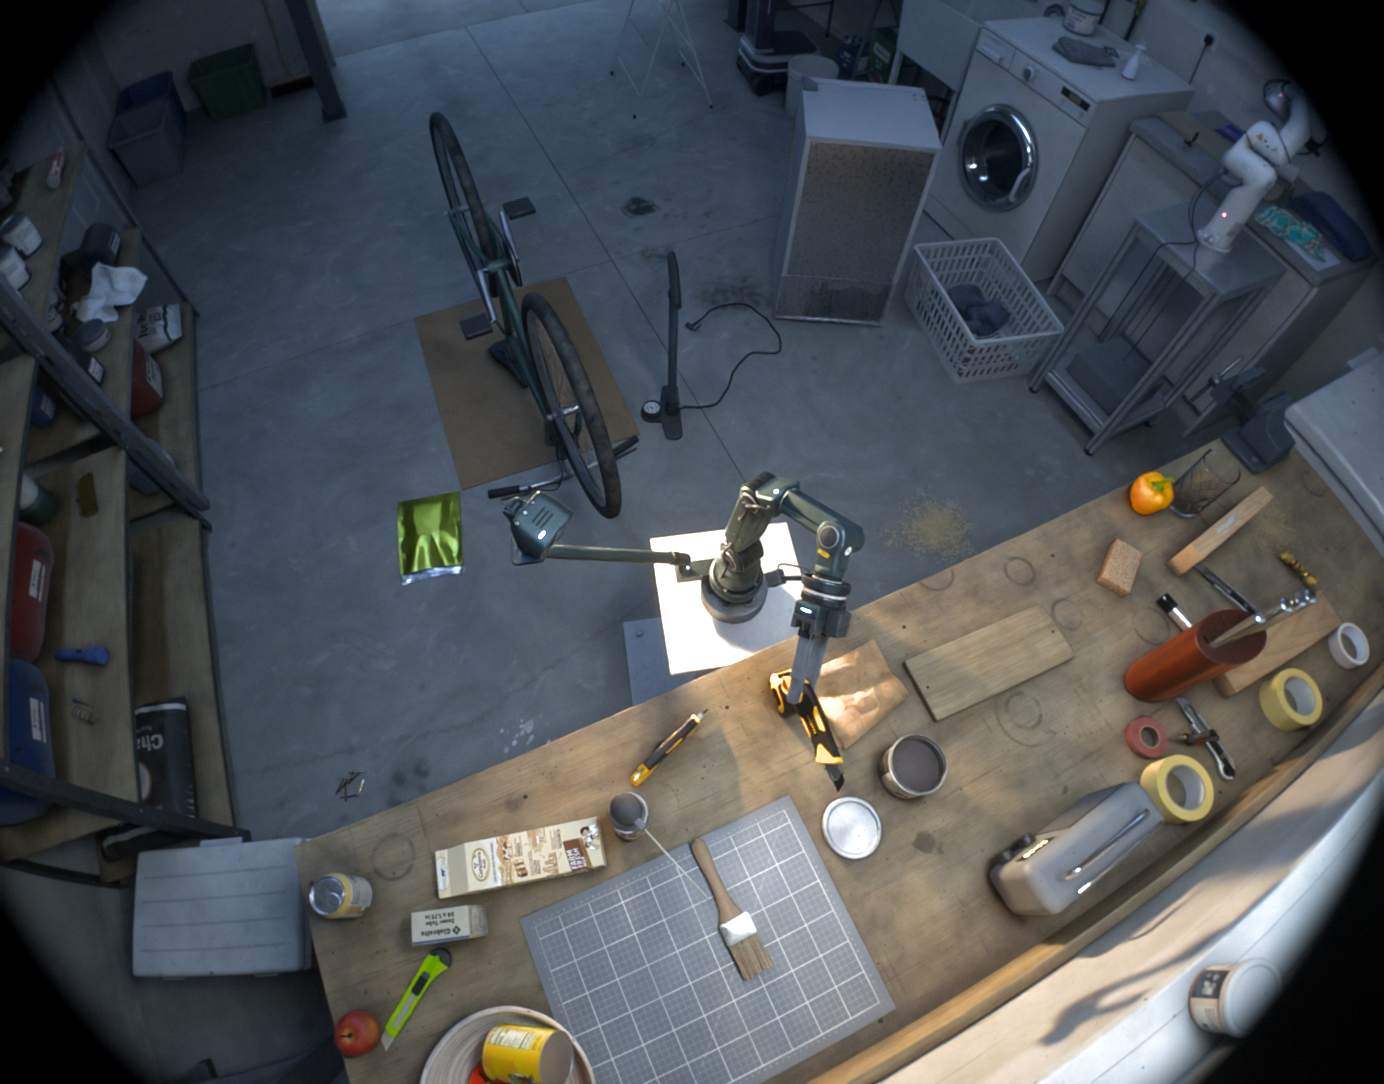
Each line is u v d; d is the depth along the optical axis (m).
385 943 0.989
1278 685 1.147
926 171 2.276
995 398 2.738
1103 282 2.232
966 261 3.186
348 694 2.095
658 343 2.878
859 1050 0.920
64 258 2.443
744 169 3.550
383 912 1.013
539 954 0.986
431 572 2.315
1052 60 2.381
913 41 3.125
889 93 2.388
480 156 3.618
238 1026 1.602
